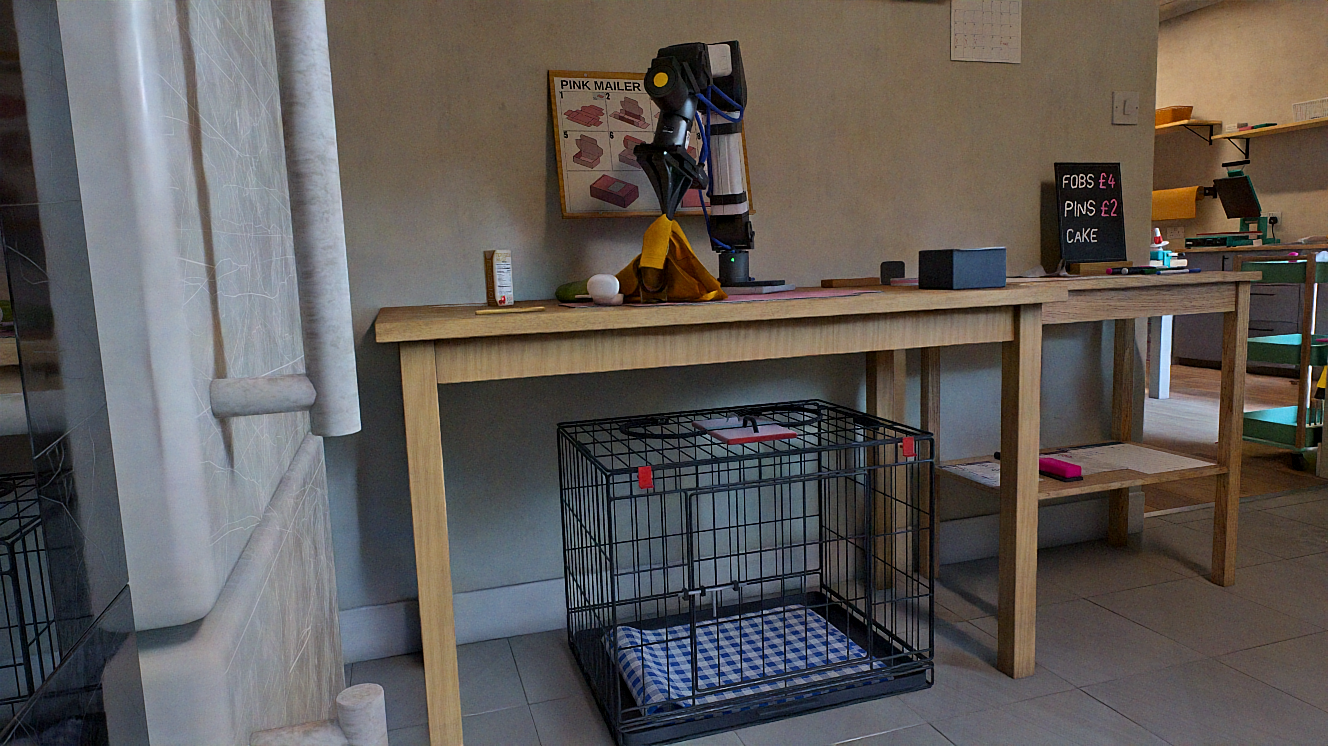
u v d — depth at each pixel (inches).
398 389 70.76
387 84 67.84
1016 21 84.81
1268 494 109.48
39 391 10.02
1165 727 57.63
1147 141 91.71
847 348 57.71
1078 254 85.94
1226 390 78.87
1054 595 80.31
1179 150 249.13
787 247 80.13
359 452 70.38
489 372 50.50
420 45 68.26
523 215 72.28
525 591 75.50
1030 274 82.53
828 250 81.49
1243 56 228.62
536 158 72.07
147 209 12.84
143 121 12.71
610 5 72.52
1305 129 214.70
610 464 77.20
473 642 74.59
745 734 58.69
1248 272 76.28
